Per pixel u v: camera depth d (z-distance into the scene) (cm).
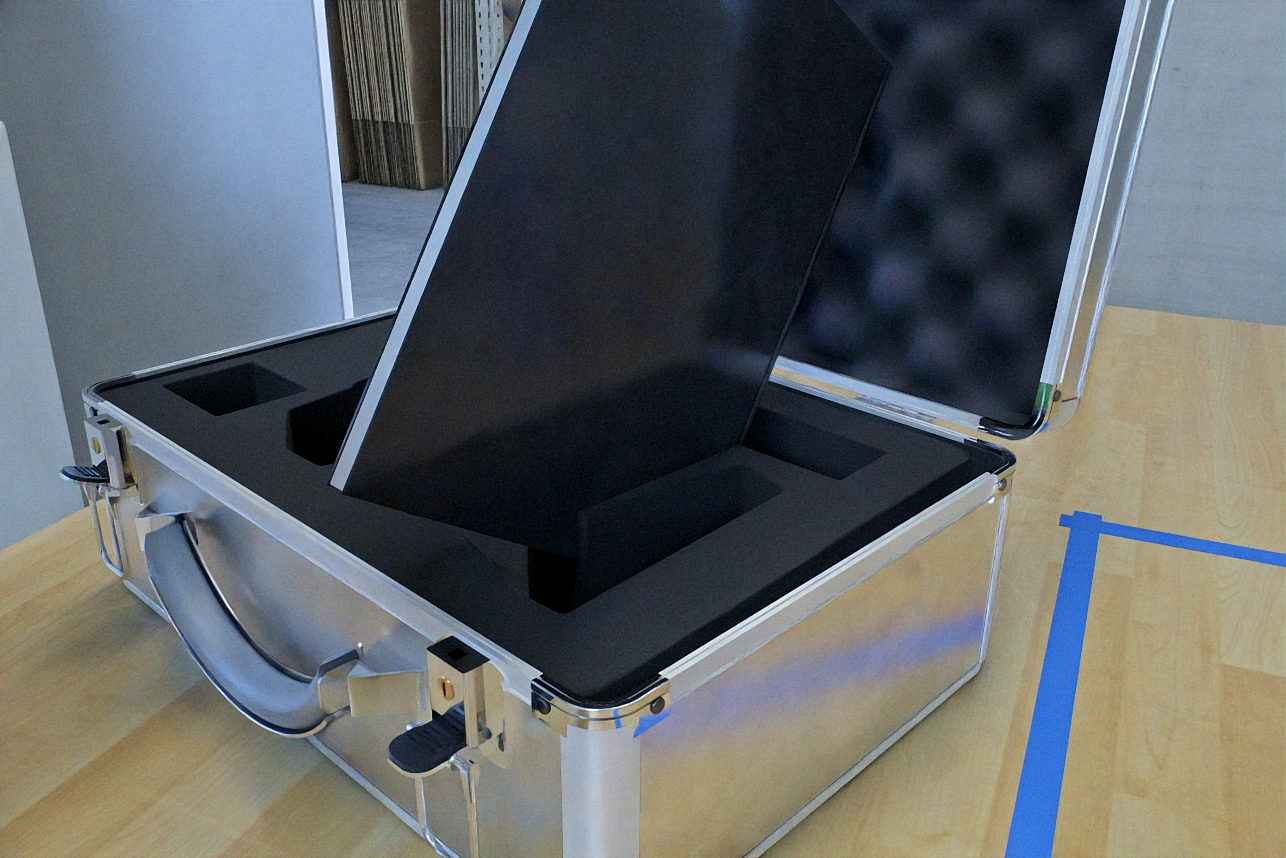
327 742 41.6
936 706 44.9
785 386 51.4
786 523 39.7
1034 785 41.5
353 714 35.1
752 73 40.8
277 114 257.6
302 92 263.2
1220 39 189.8
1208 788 41.5
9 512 171.4
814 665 36.7
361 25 511.3
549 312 37.1
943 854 38.3
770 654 34.4
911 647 41.7
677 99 38.6
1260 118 191.5
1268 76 188.9
